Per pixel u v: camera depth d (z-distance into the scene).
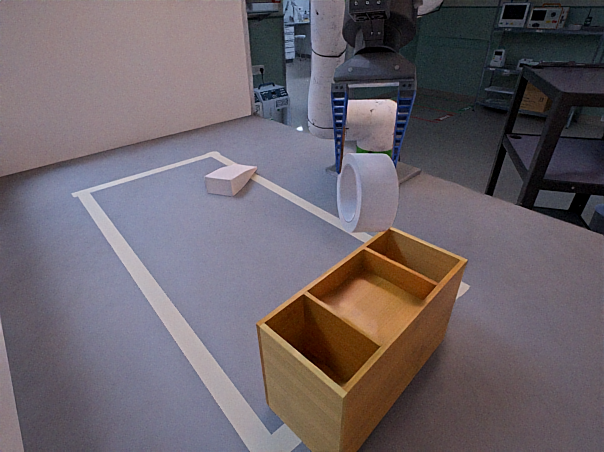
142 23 1.500
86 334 0.716
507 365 0.634
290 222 1.054
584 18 3.987
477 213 1.071
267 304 0.774
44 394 0.608
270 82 3.730
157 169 1.408
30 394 0.609
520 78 1.926
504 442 0.526
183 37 1.630
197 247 0.958
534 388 0.596
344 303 0.561
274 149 1.564
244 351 0.672
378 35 0.438
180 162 1.463
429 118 4.641
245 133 1.759
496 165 2.245
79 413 0.578
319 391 0.421
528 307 0.749
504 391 0.593
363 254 0.619
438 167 3.330
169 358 0.663
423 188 1.217
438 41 5.255
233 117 1.970
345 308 0.552
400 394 0.592
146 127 1.681
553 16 3.885
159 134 1.735
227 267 0.884
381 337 0.504
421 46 5.498
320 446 0.489
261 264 0.891
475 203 1.122
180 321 0.739
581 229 0.987
